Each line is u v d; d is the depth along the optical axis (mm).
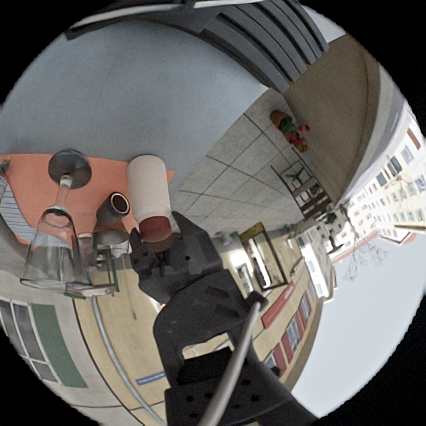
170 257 95
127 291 1867
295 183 2494
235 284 85
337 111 337
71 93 57
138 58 64
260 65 73
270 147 1365
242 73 106
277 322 3436
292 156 1628
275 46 51
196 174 1413
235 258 3899
